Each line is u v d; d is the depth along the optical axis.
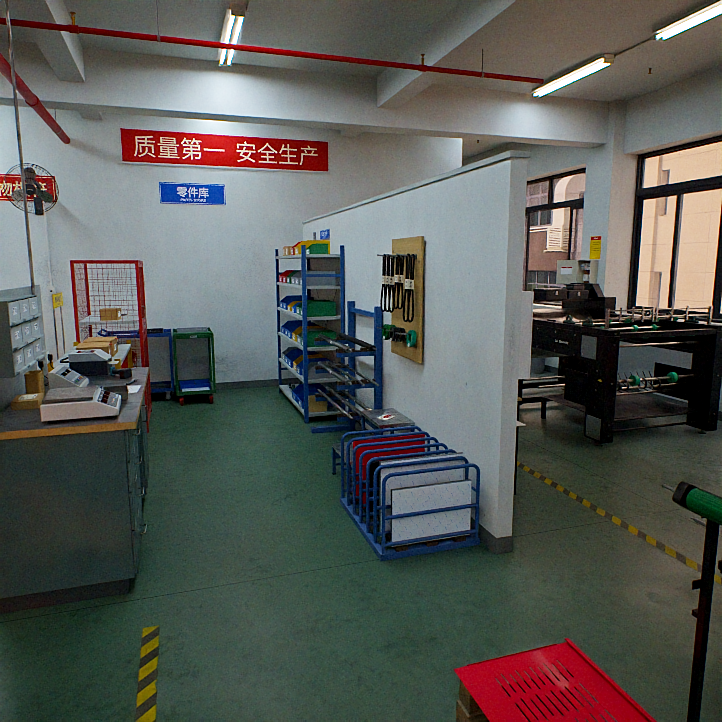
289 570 3.167
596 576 3.101
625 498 4.135
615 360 5.138
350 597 2.909
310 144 7.627
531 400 6.777
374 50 5.516
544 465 4.818
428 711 2.165
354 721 2.118
